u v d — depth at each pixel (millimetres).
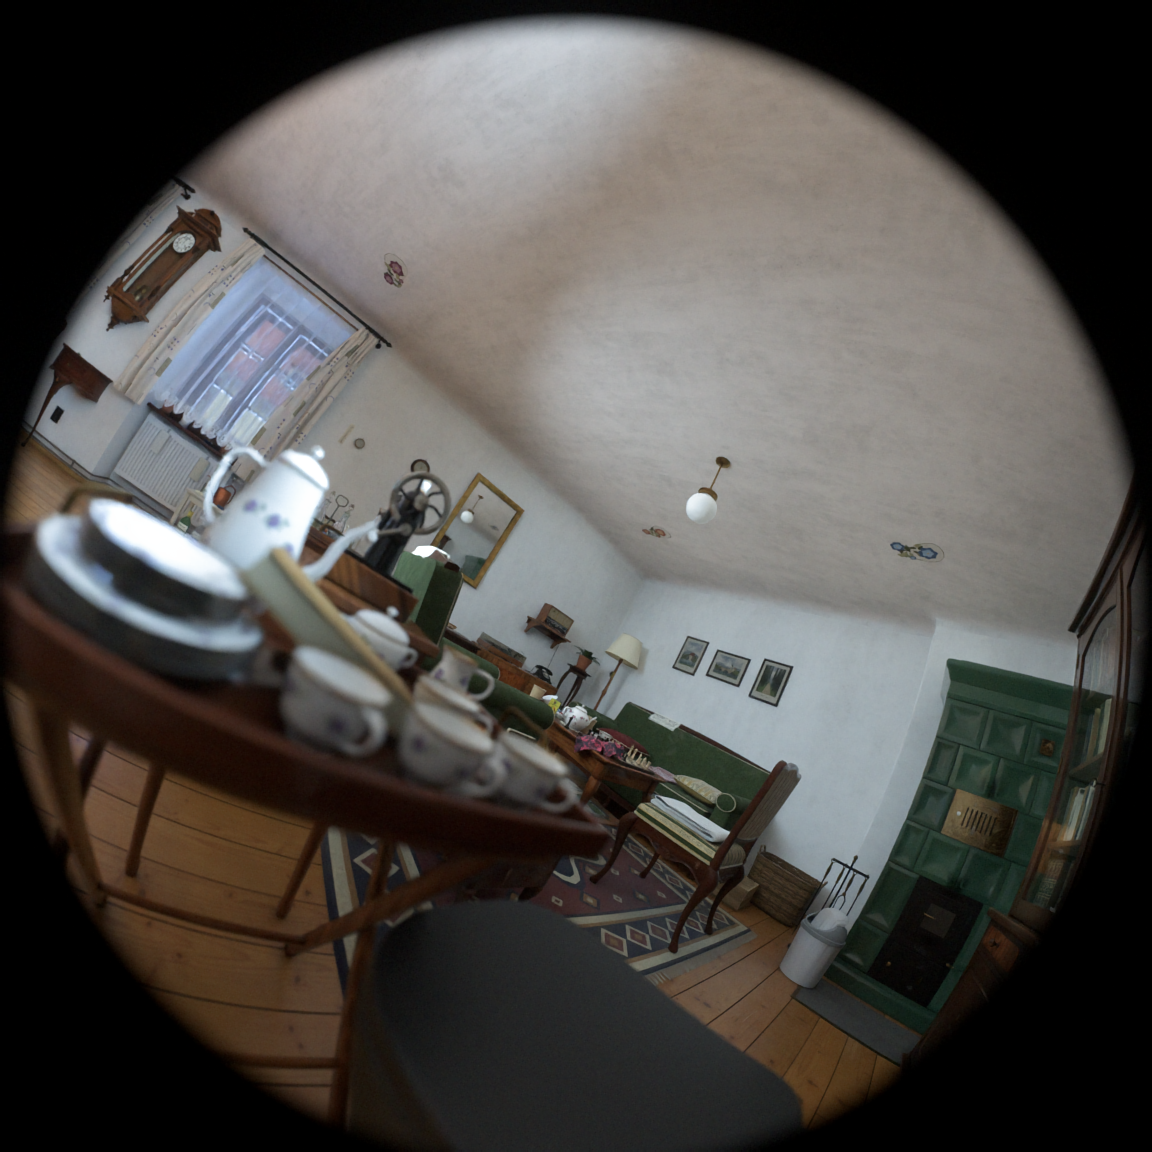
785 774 1370
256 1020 336
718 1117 183
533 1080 191
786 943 1612
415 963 267
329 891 732
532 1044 230
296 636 285
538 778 354
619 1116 173
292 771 187
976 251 615
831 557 2538
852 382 1347
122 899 287
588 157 1006
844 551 2389
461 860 341
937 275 769
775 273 1129
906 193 617
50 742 122
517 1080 186
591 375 2234
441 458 3353
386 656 485
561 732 2154
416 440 3191
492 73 747
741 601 3927
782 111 599
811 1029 870
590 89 746
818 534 2410
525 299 1873
